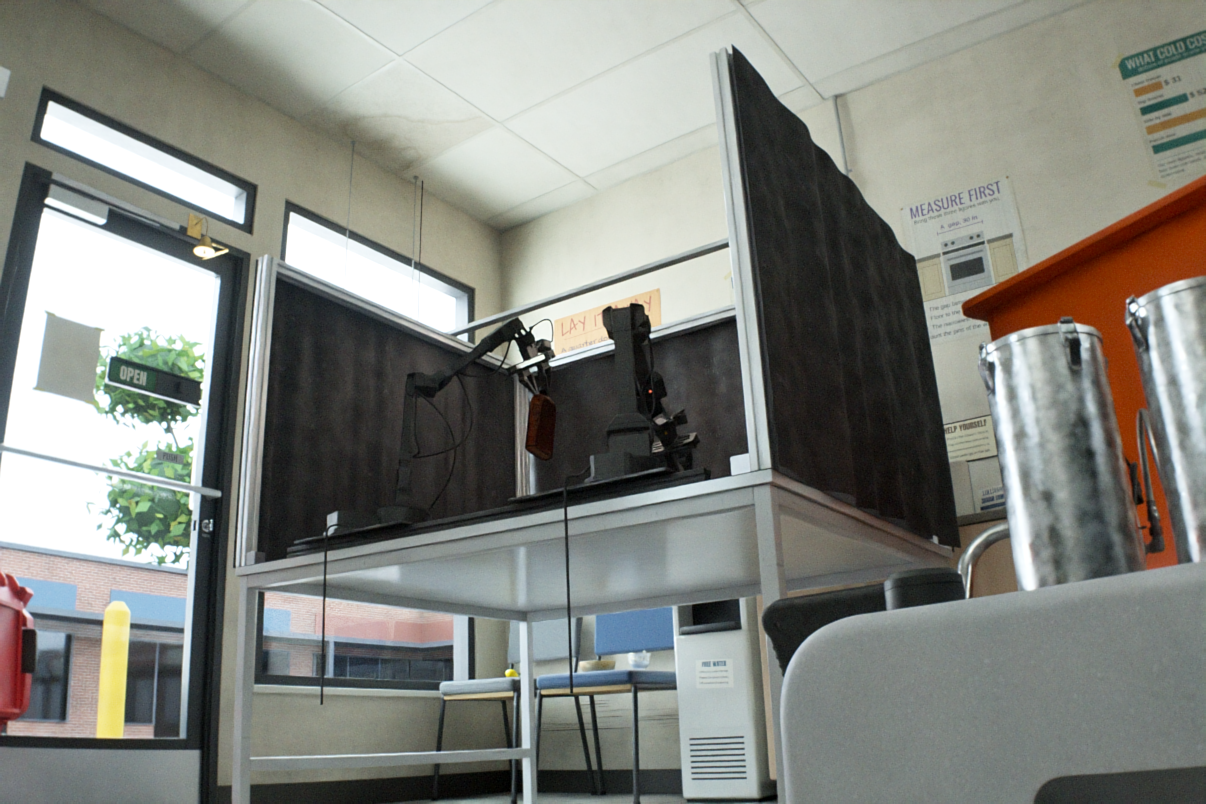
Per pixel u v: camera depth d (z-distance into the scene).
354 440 3.051
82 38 3.365
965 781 0.686
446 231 4.876
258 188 3.934
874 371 2.344
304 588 2.680
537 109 4.204
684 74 4.007
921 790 0.709
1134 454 1.789
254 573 2.506
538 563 2.469
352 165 4.331
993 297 2.103
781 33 3.765
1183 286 1.031
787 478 1.787
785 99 4.185
